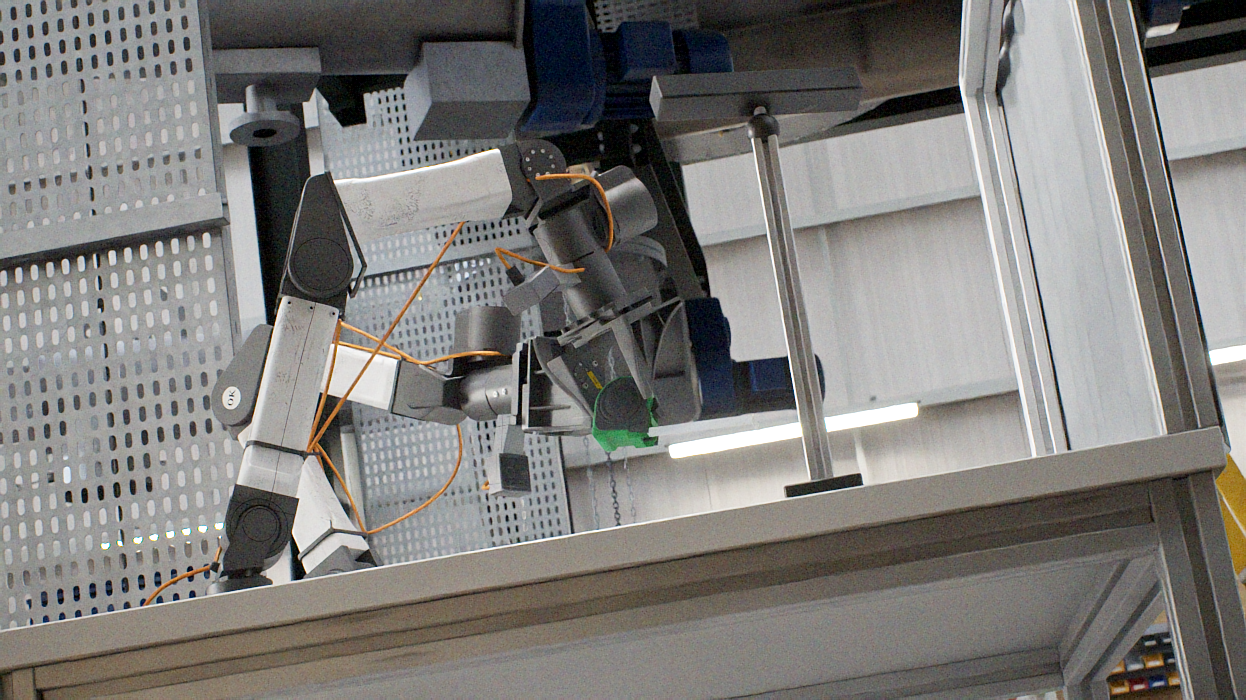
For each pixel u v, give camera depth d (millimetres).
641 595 1682
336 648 1700
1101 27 1732
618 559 1669
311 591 1691
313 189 2180
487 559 1681
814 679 2644
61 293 3399
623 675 2328
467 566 1681
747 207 14485
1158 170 1690
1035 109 2570
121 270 3394
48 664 1714
